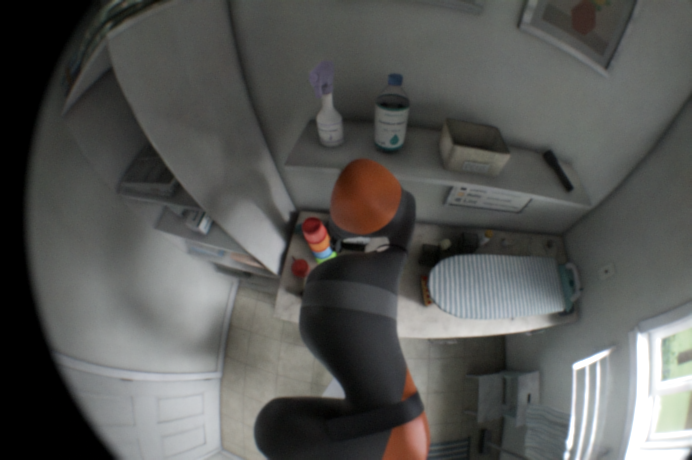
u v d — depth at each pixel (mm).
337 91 547
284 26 360
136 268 530
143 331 479
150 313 574
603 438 304
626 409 304
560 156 675
